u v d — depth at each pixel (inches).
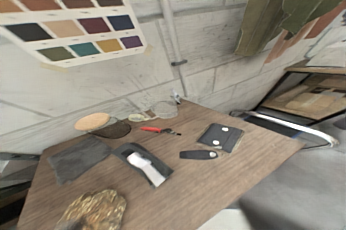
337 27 28.99
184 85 16.99
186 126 13.41
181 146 11.10
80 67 9.63
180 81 16.93
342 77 51.98
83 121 11.27
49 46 7.77
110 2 7.50
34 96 9.71
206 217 6.55
